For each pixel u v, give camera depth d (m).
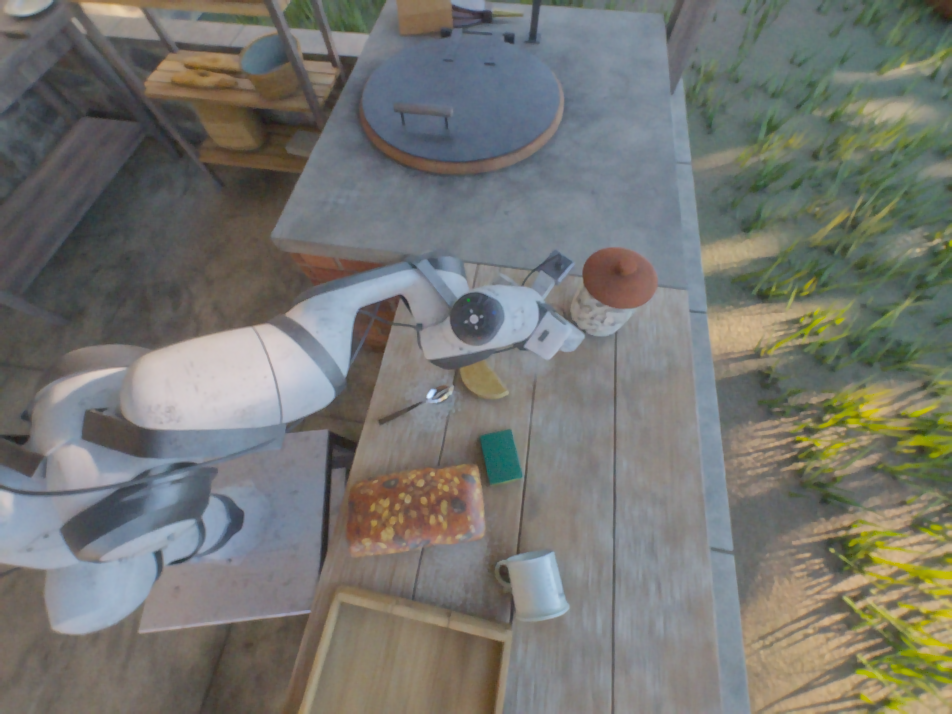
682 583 0.640
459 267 0.516
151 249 1.996
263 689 1.228
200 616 0.766
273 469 0.885
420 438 0.749
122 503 0.296
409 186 1.037
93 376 0.332
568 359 0.815
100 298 1.872
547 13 1.395
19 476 0.319
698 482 0.707
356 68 1.269
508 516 0.687
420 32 1.334
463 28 1.361
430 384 0.795
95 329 1.798
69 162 1.996
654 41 1.309
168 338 1.772
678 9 1.319
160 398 0.289
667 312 0.860
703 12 1.297
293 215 0.999
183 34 1.807
